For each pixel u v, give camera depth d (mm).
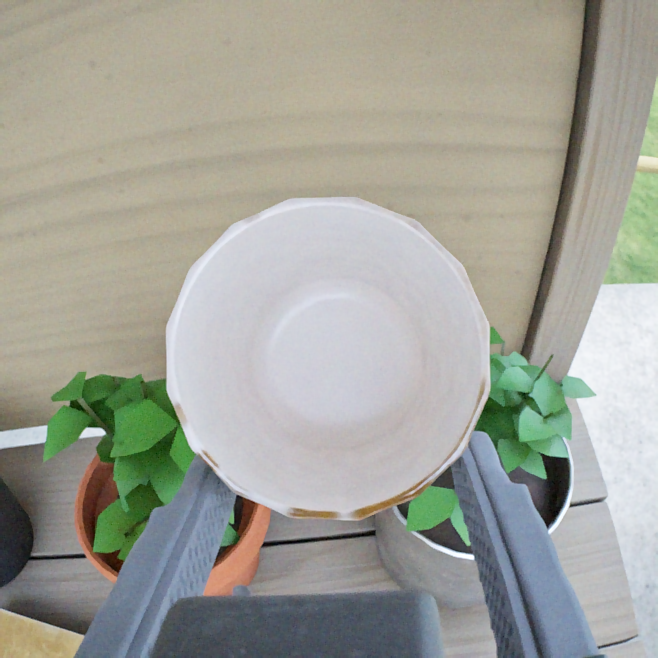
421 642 53
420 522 284
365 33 248
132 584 122
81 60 256
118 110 287
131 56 257
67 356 475
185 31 247
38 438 1672
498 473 140
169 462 304
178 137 307
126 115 291
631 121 259
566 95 266
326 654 54
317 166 327
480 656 382
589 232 341
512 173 323
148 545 135
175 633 60
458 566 327
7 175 317
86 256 383
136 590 119
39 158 309
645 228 1750
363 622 58
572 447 454
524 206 345
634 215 1795
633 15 196
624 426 1357
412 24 241
